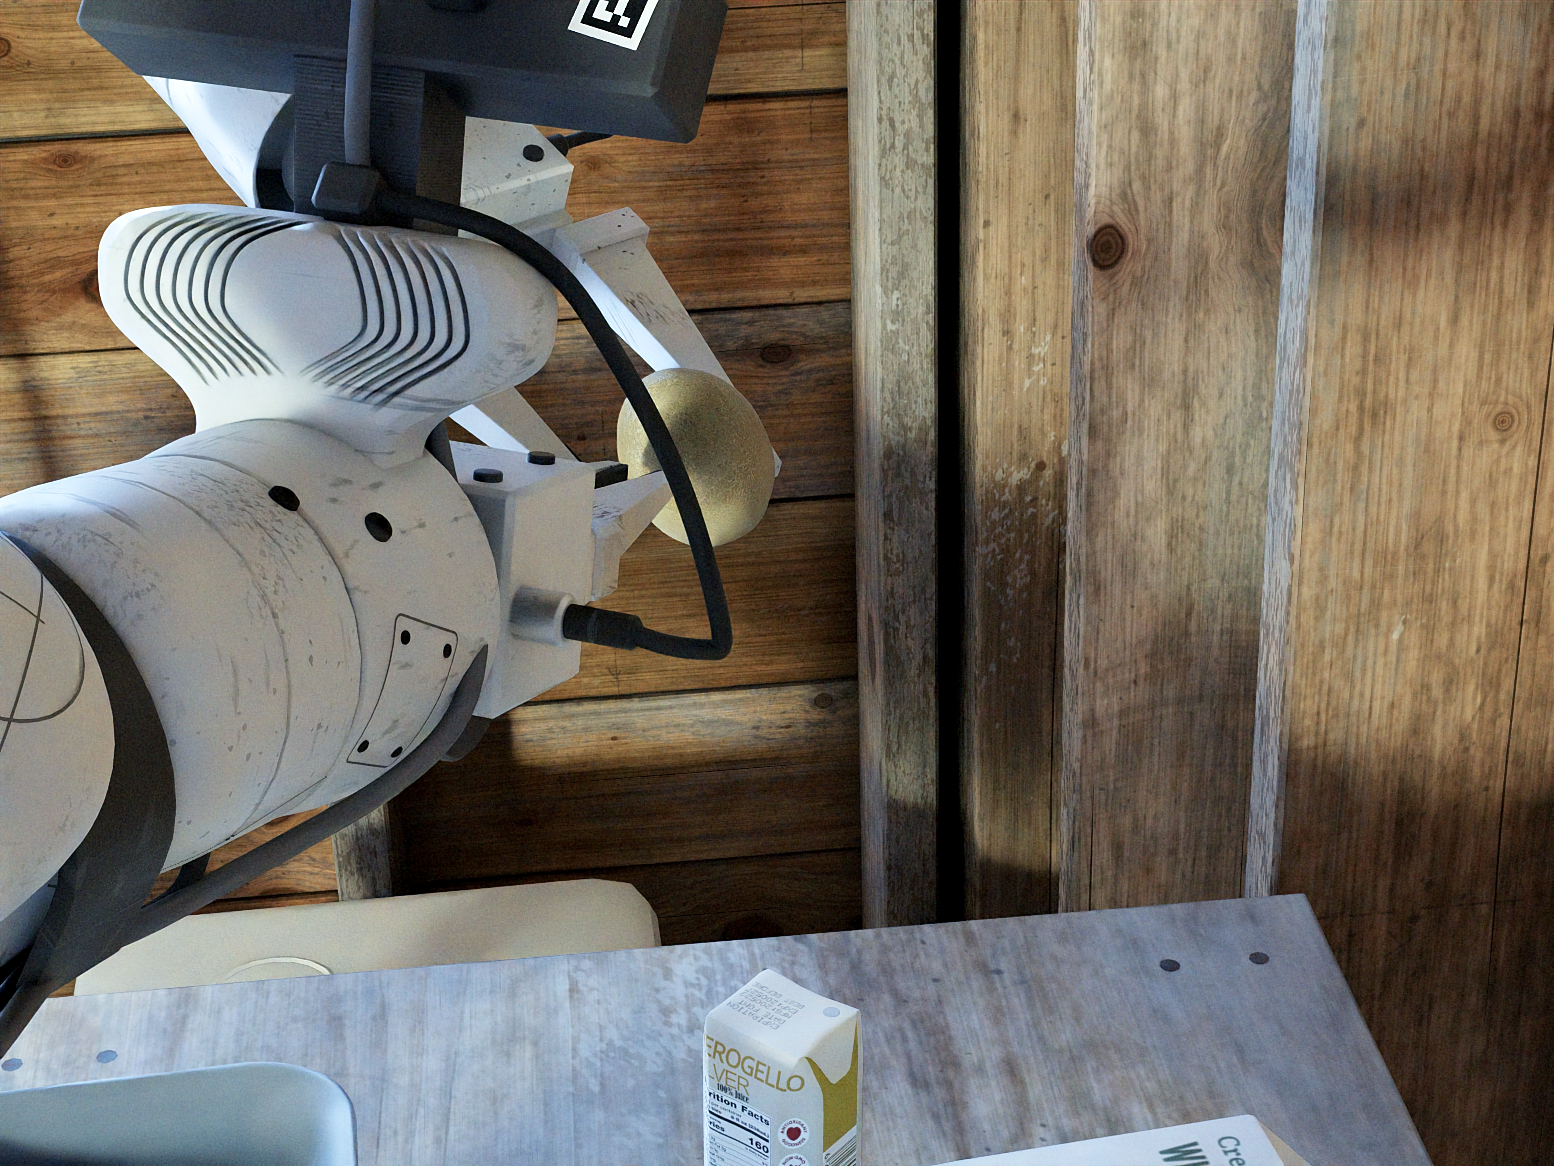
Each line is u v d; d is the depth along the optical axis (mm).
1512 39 1041
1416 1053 1259
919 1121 1013
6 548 398
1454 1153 1289
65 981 469
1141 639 1625
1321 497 1122
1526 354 1102
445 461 551
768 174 2054
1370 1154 990
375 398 527
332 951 1824
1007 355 1926
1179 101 1474
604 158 2036
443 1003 1084
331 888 2302
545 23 525
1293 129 1087
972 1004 1073
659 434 533
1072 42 1827
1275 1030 1054
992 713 2058
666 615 2216
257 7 543
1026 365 1931
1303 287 1089
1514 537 1140
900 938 1113
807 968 1097
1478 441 1118
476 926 1844
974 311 1923
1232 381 1553
